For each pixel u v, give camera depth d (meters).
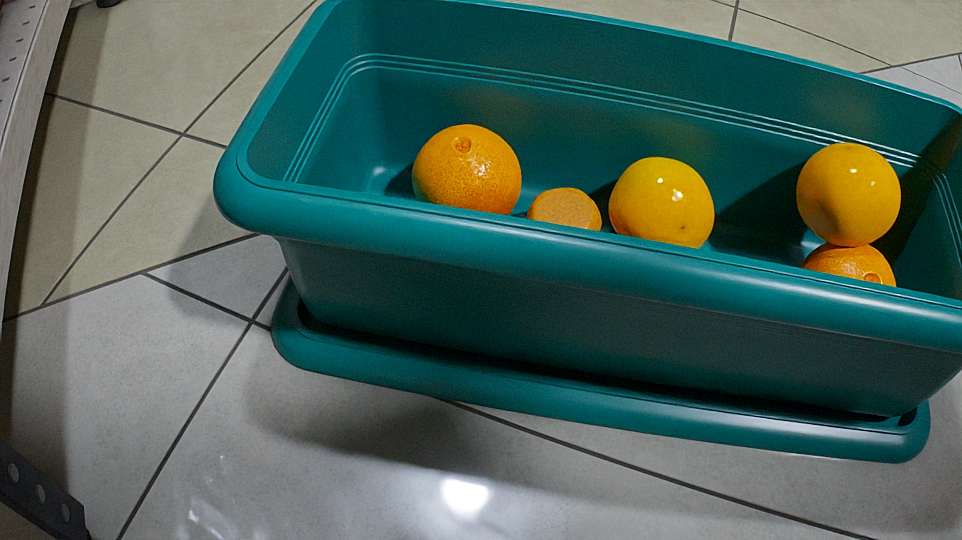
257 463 0.432
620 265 0.330
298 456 0.437
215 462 0.430
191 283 0.514
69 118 0.631
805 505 0.421
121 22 0.736
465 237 0.337
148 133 0.615
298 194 0.347
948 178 0.446
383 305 0.435
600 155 0.530
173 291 0.509
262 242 0.540
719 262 0.328
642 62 0.463
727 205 0.539
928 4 0.852
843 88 0.438
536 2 0.754
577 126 0.514
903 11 0.825
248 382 0.467
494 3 0.453
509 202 0.501
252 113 0.385
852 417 0.458
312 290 0.437
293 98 0.415
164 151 0.601
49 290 0.505
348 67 0.495
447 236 0.338
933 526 0.405
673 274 0.328
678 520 0.417
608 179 0.546
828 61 0.724
